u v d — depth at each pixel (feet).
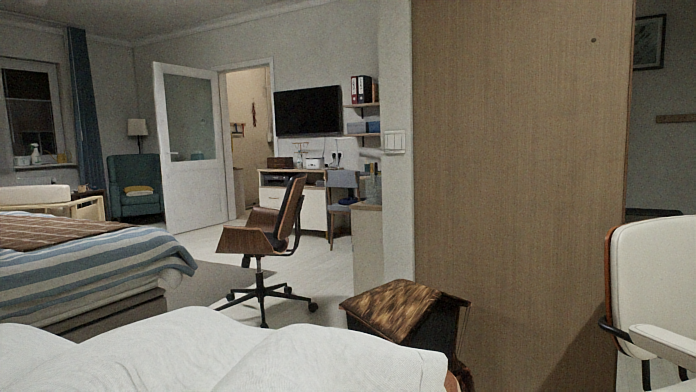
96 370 0.558
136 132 21.193
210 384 0.734
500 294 4.784
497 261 4.753
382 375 0.591
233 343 0.842
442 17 4.708
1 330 0.704
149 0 15.692
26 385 0.514
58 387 0.506
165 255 6.889
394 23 4.922
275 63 17.340
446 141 4.867
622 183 4.058
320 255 13.523
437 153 4.940
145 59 21.422
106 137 20.804
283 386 0.436
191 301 9.783
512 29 4.366
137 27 19.166
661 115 11.138
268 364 0.480
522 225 4.568
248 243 8.041
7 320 5.333
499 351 4.876
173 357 0.690
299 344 0.528
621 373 6.368
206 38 19.105
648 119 11.336
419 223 5.169
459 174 4.841
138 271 6.728
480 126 4.654
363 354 0.594
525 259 4.598
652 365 6.557
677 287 3.613
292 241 15.562
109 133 20.925
